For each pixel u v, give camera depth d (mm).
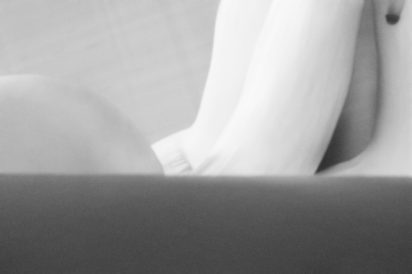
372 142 212
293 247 50
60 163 196
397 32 202
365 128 226
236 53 207
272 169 189
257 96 192
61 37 238
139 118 236
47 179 58
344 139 227
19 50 240
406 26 201
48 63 239
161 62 234
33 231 51
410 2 200
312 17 189
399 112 205
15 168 195
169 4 232
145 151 192
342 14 190
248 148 190
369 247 50
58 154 194
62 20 237
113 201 54
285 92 190
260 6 205
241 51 207
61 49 238
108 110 190
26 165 195
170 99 234
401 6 198
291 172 190
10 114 187
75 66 238
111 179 58
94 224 51
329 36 190
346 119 227
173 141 218
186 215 52
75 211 53
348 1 190
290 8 191
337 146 228
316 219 52
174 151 216
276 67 191
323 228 51
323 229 51
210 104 213
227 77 209
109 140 190
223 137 194
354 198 55
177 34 232
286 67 190
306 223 52
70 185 56
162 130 235
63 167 197
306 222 52
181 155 215
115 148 191
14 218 52
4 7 240
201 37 231
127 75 236
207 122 214
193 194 55
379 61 208
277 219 52
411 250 50
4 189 55
